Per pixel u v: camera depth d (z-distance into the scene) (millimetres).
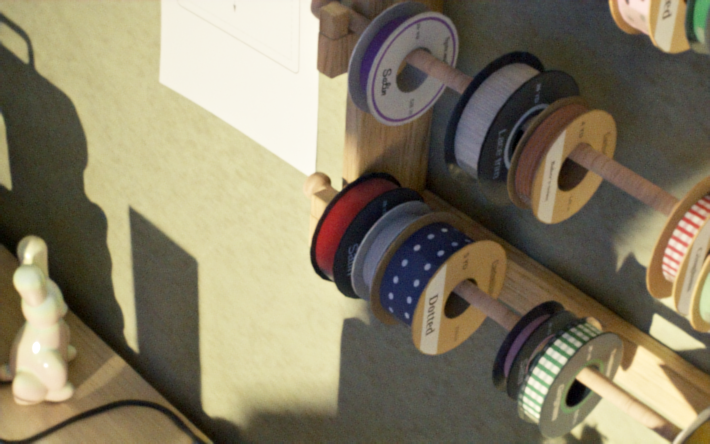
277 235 1246
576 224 949
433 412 1168
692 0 656
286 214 1222
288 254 1245
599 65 876
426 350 943
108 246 1524
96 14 1345
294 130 1160
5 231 1746
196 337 1446
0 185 1701
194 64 1239
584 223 943
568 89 831
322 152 1144
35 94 1521
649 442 977
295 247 1231
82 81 1422
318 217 993
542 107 820
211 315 1401
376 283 936
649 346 925
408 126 1003
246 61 1176
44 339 1462
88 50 1386
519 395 867
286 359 1321
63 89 1463
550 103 824
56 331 1466
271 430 1401
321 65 921
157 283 1467
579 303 958
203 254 1364
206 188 1310
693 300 719
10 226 1726
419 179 1045
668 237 736
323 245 969
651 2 664
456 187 1031
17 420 1474
